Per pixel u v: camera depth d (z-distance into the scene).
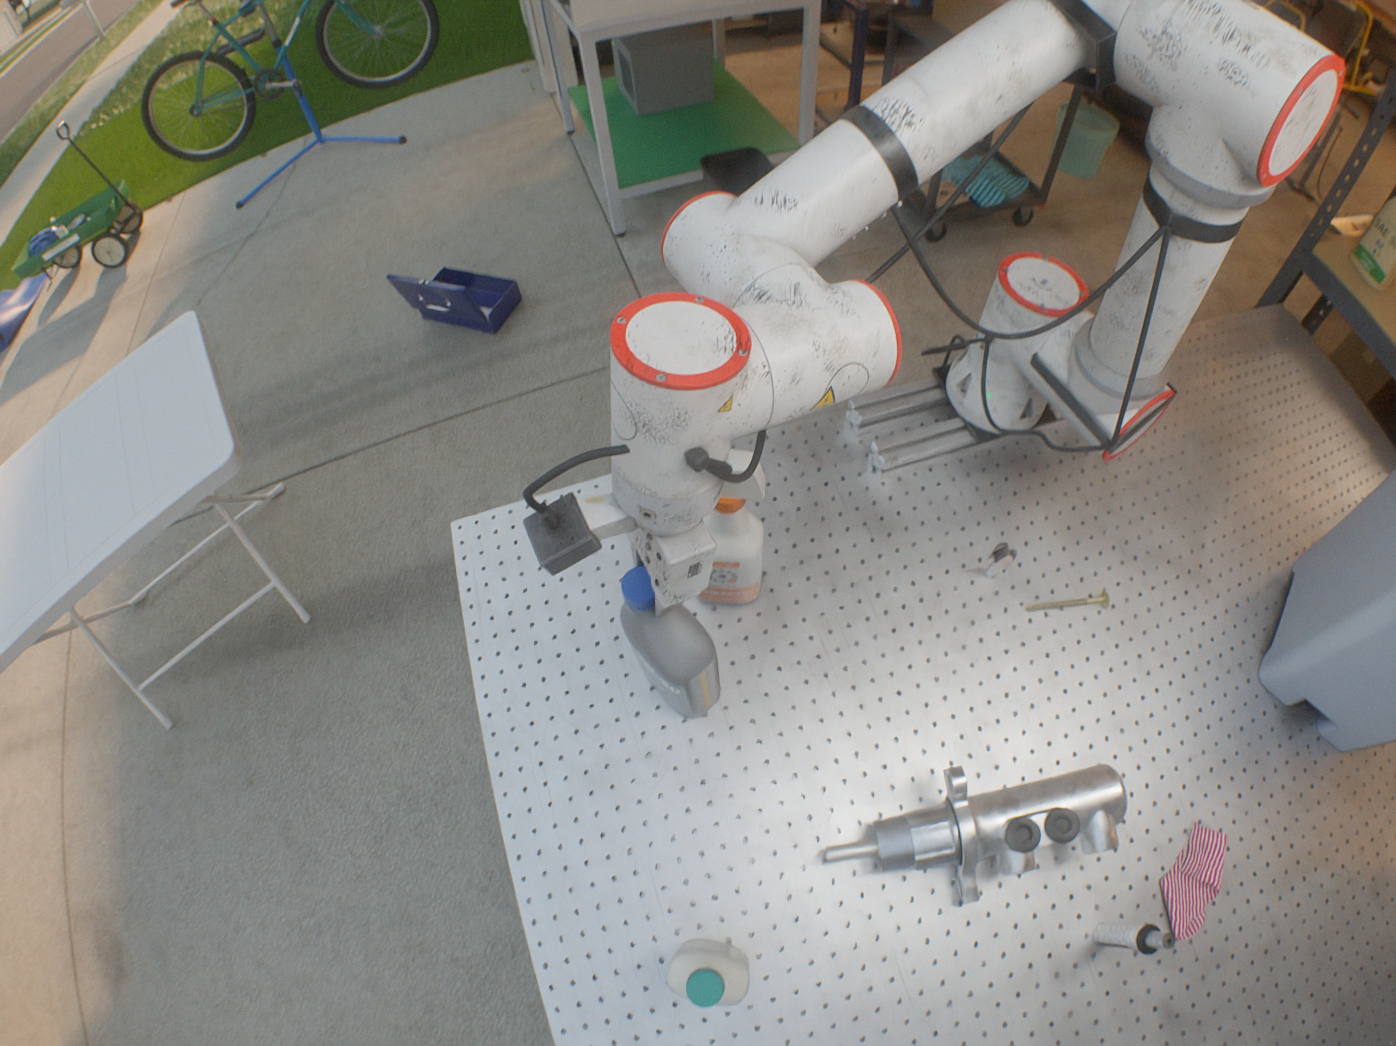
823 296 0.405
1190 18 0.308
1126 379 0.617
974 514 0.868
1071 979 0.586
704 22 3.480
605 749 0.749
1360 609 0.541
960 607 0.807
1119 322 0.569
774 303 0.398
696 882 0.673
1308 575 0.722
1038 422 0.880
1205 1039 0.524
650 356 0.350
